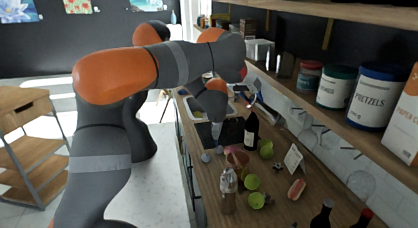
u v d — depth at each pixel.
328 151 1.064
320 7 0.609
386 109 0.533
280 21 1.318
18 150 2.037
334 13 0.566
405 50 0.686
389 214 0.803
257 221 0.889
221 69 0.765
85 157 0.483
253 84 0.811
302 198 0.984
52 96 4.265
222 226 0.872
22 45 4.934
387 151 0.499
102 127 0.532
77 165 0.484
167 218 1.021
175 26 5.158
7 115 1.652
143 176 1.254
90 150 0.487
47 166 2.173
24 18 4.689
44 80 5.043
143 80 0.538
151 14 5.281
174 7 5.333
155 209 1.064
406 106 0.455
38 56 5.108
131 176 1.255
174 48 0.625
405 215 0.748
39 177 2.045
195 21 3.846
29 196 2.099
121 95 0.524
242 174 1.020
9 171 2.119
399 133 0.474
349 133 0.571
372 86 0.524
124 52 0.512
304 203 0.961
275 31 1.386
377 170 0.826
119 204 1.091
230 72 0.780
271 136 1.401
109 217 1.029
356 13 0.506
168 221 1.008
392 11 0.431
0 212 2.027
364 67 0.535
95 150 0.488
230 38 0.693
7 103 1.712
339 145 0.991
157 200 1.109
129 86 0.516
